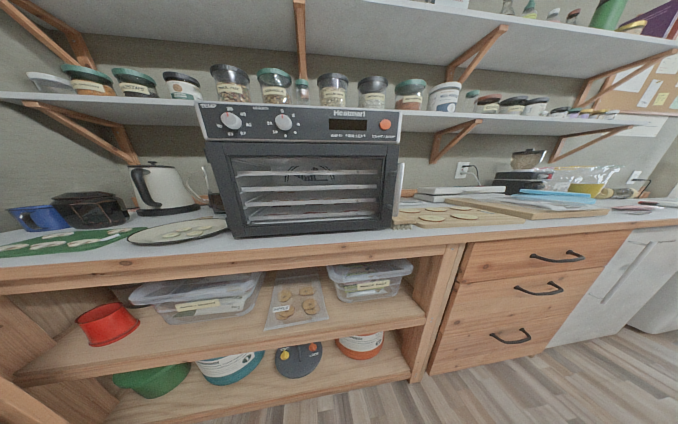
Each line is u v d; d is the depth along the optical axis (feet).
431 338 1.965
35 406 1.057
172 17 1.704
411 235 1.257
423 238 1.224
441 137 2.880
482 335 2.008
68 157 1.902
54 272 0.916
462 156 3.146
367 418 2.002
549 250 1.593
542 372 2.439
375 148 1.073
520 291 1.779
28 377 1.319
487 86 2.745
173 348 1.479
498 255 1.509
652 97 3.245
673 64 3.053
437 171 3.184
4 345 1.279
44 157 1.728
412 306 1.912
